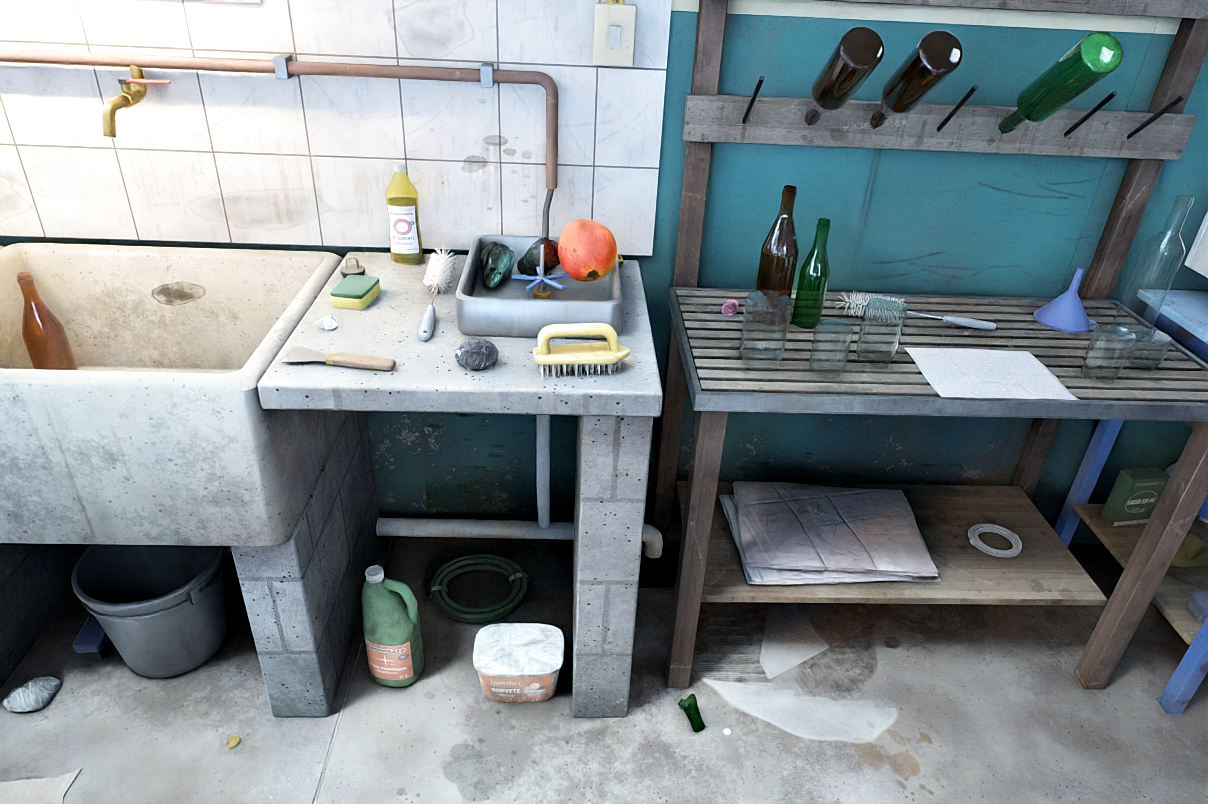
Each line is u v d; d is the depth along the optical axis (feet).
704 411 4.770
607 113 5.498
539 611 6.619
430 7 5.129
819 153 5.714
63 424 4.271
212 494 4.537
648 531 7.094
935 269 6.197
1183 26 5.310
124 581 6.036
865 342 5.424
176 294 5.848
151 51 5.206
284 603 5.089
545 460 6.257
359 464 6.330
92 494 4.509
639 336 4.873
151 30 5.144
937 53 5.399
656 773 5.407
